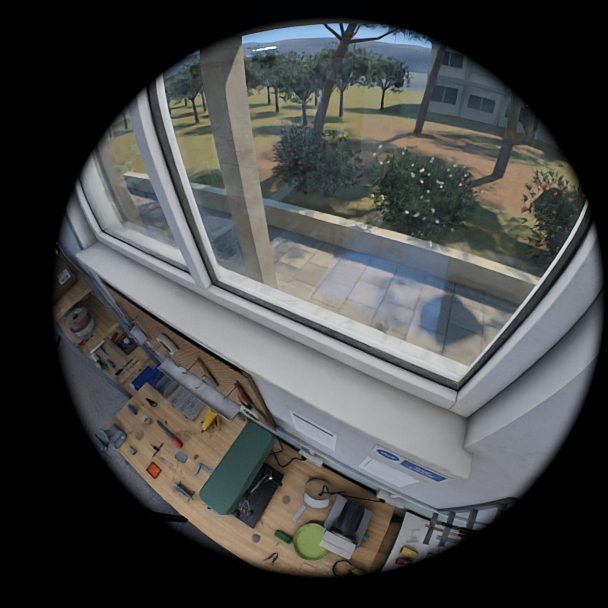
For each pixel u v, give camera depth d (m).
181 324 0.723
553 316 0.292
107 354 1.927
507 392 0.411
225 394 1.321
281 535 1.152
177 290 0.826
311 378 0.614
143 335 1.403
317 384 0.603
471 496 0.696
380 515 1.247
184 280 0.797
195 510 1.216
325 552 1.100
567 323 0.287
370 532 1.185
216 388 1.342
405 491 1.023
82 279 1.394
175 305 0.777
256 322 0.736
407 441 0.511
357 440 0.791
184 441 1.495
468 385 0.491
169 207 0.558
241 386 0.973
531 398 0.330
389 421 0.542
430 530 0.986
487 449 0.449
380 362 0.593
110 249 1.008
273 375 0.617
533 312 0.329
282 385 0.599
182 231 0.611
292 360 0.648
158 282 0.854
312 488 1.348
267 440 1.025
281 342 0.687
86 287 1.341
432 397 0.551
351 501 1.182
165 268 0.833
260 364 0.638
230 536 1.137
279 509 1.263
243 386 0.955
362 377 0.618
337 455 1.106
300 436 1.201
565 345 0.292
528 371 0.368
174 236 0.637
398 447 0.503
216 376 1.100
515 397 0.377
